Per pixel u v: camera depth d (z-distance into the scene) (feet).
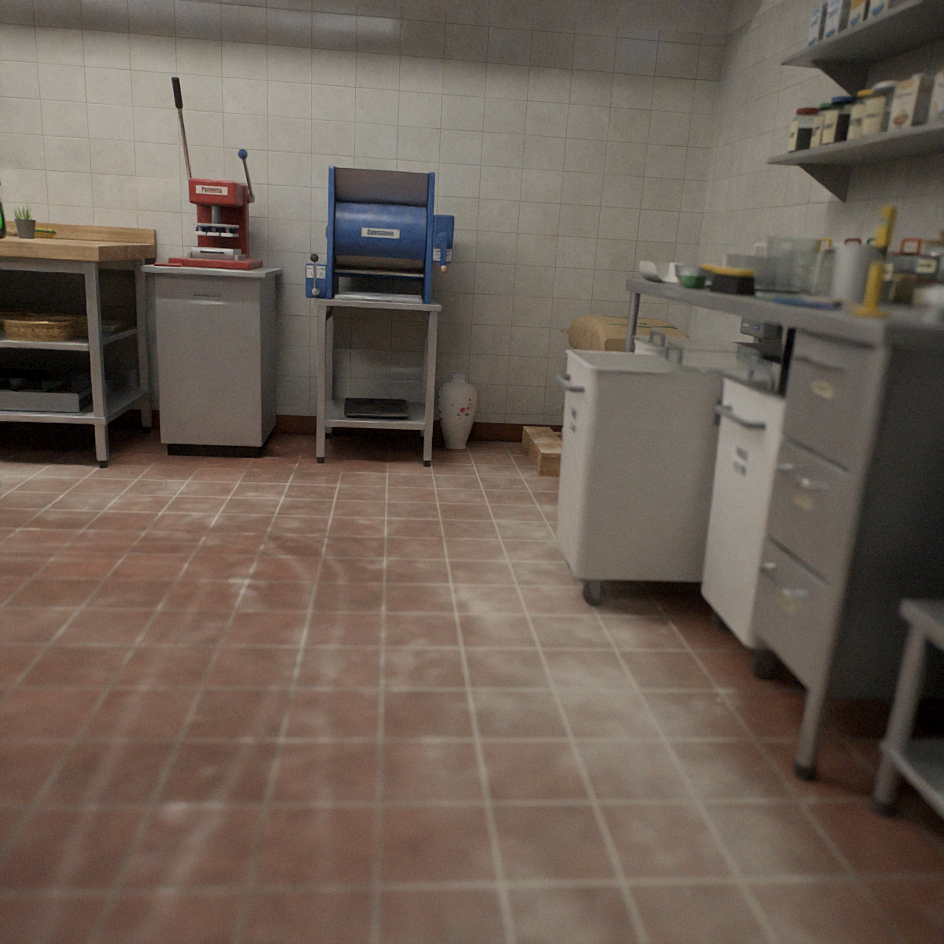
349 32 12.253
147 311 13.076
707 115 13.016
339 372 13.604
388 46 12.350
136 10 11.933
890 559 5.144
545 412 14.096
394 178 11.406
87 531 8.957
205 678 6.176
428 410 12.079
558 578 8.439
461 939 3.997
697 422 7.267
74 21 11.902
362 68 12.400
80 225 12.575
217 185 11.510
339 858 4.470
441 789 5.083
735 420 6.360
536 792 5.107
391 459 12.608
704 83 12.883
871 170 8.718
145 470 11.299
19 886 4.157
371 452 12.948
